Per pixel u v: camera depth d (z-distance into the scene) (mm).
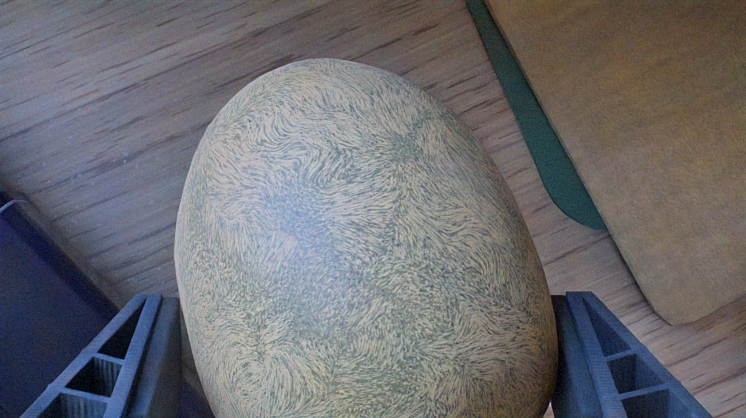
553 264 348
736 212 343
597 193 342
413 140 172
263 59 348
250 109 175
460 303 165
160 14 347
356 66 180
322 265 164
